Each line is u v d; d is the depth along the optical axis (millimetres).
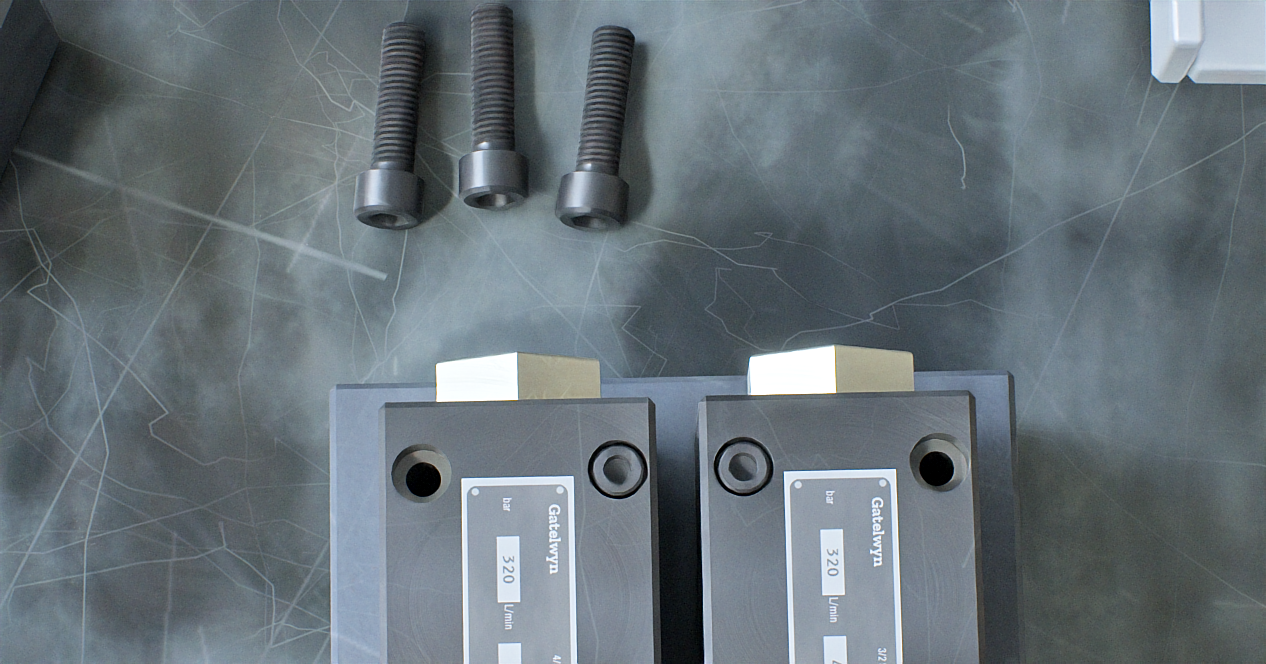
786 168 696
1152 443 686
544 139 697
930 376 648
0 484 684
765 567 594
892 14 703
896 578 594
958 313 691
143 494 683
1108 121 698
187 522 682
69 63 700
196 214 694
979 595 594
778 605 593
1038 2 703
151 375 688
